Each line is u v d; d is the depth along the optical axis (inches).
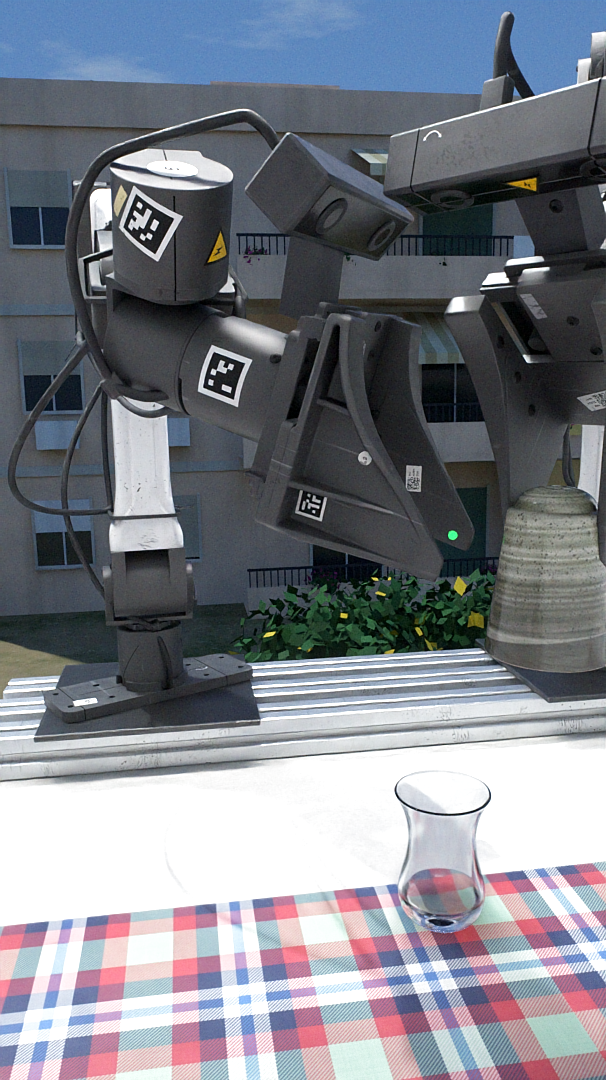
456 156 12.90
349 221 14.70
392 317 16.72
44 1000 17.89
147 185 14.15
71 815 25.98
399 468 17.23
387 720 30.14
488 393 15.12
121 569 28.88
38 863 23.30
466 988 18.00
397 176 13.75
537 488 14.75
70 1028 17.07
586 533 14.10
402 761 29.38
